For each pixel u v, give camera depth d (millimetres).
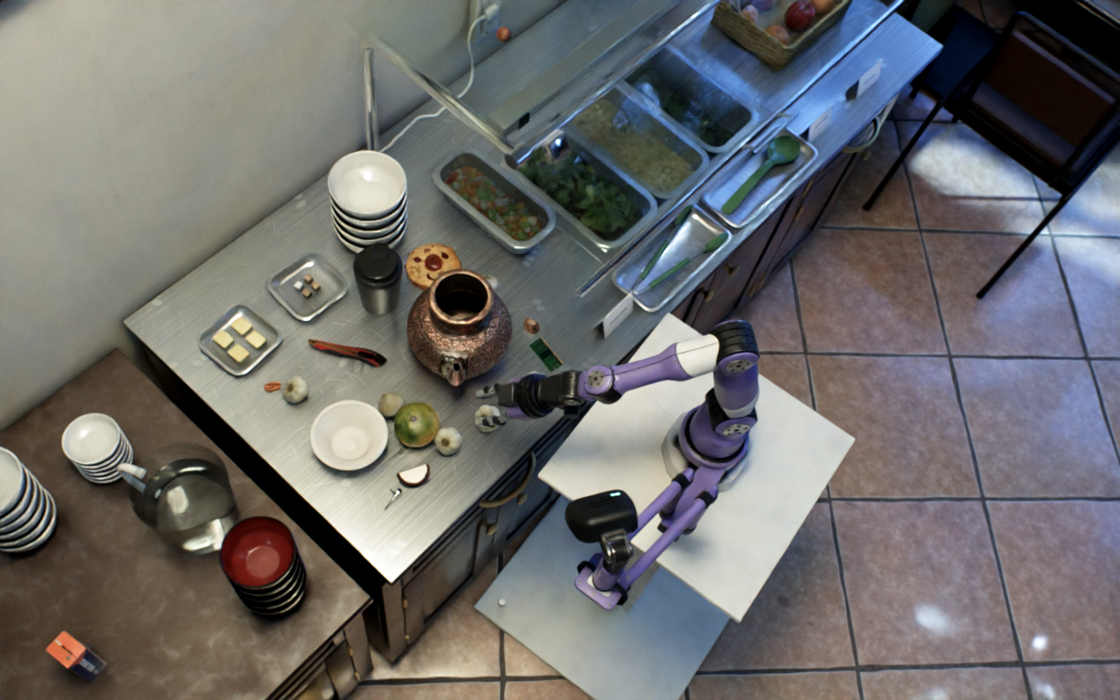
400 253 2047
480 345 1830
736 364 1489
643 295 2076
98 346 1903
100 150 1579
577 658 2571
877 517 2868
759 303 3139
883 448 2969
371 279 1863
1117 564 2900
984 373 3131
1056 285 3321
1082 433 3080
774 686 2617
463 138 2197
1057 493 2977
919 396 3064
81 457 1740
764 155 2283
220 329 1918
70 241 1661
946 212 3398
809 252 3251
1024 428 3061
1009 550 2875
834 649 2682
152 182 1720
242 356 1889
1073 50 2552
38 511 1665
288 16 1709
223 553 1589
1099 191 3530
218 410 1849
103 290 1807
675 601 2670
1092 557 2899
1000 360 3160
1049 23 3882
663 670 2586
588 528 1318
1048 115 2779
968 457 2992
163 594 1750
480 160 2101
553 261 2086
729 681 2608
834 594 2750
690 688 2588
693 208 2176
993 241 3369
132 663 1694
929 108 3601
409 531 1794
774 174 2263
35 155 1486
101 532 1783
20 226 1555
